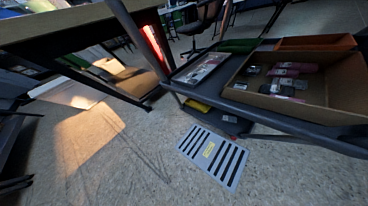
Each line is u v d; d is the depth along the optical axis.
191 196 0.401
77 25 0.241
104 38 0.331
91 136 0.772
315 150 0.416
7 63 2.427
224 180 0.278
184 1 4.097
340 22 1.197
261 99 0.144
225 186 0.269
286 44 0.293
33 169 0.672
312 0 2.310
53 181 0.579
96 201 0.462
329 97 0.148
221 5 0.796
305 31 1.237
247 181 0.396
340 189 0.332
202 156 0.334
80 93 0.955
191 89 0.249
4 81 1.534
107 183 0.506
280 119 0.147
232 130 0.431
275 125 0.134
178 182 0.444
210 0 0.711
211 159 0.322
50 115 1.172
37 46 0.244
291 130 0.123
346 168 0.362
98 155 0.636
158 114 0.778
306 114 0.125
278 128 0.137
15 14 0.297
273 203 0.342
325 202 0.320
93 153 0.655
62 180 0.571
